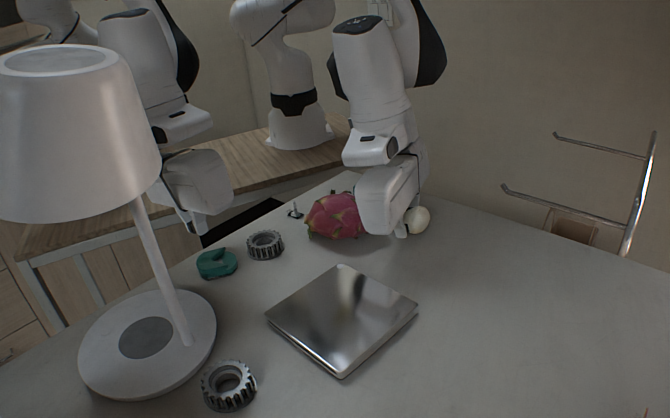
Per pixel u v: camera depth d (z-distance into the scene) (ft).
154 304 1.739
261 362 1.482
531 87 3.936
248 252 2.120
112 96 0.992
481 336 1.468
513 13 3.703
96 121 0.959
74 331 1.689
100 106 0.961
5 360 4.282
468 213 2.232
